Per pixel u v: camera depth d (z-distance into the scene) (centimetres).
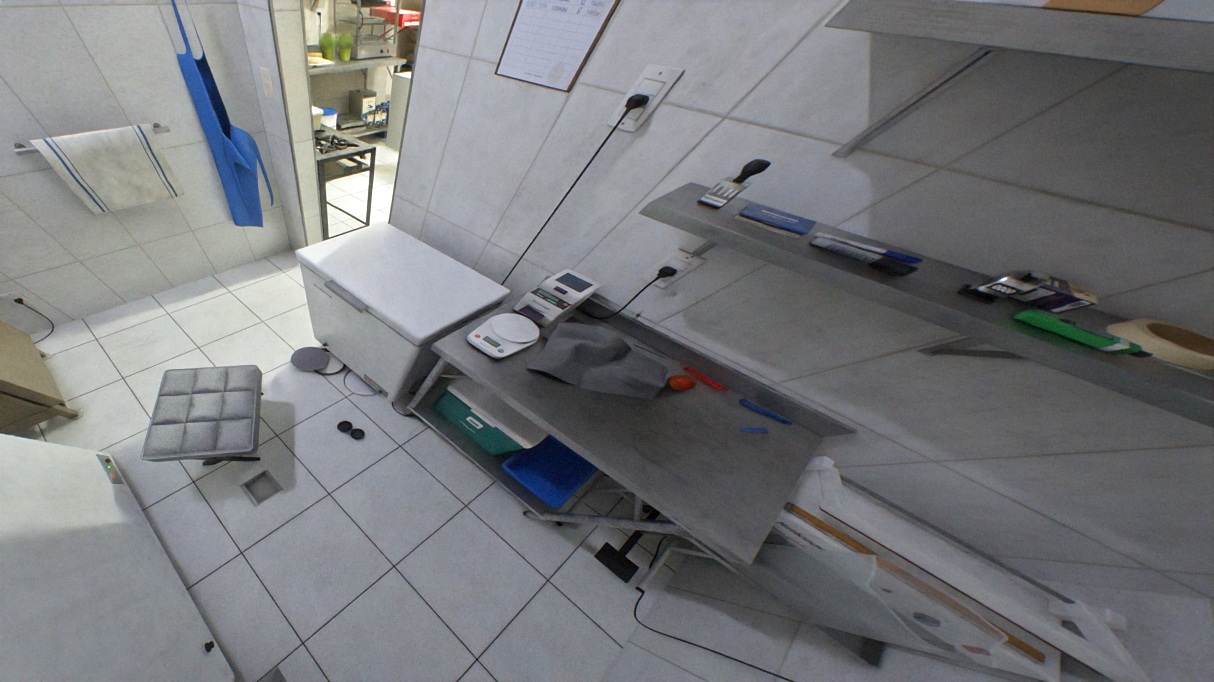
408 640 115.6
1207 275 41.5
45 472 100.9
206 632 106.3
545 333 98.9
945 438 67.7
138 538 114.2
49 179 139.9
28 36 107.4
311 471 150.6
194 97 142.7
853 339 67.8
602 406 83.8
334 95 365.7
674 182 71.7
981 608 64.0
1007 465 64.0
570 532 139.4
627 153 74.1
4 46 106.4
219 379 134.0
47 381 147.8
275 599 121.1
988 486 67.8
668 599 122.9
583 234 92.4
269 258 247.9
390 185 330.6
